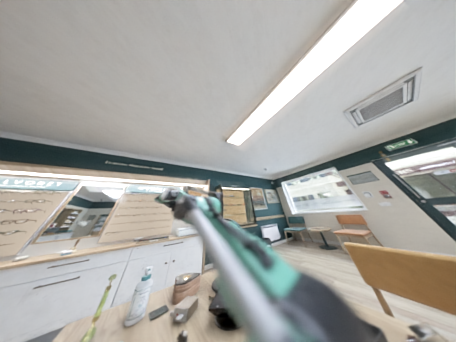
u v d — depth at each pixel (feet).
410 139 6.921
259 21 2.593
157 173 7.550
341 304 0.260
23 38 2.558
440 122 6.316
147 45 2.809
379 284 1.630
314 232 9.761
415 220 6.157
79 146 6.027
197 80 3.612
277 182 14.424
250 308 0.183
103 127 5.059
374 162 8.055
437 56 3.507
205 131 5.797
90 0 2.191
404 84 4.181
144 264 4.333
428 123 6.536
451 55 3.511
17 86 3.391
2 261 3.523
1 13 2.247
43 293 3.091
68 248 4.281
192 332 0.854
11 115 4.214
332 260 6.019
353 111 5.279
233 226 0.489
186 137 6.114
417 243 5.939
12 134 4.981
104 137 5.640
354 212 8.125
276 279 0.294
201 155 8.020
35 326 2.833
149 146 6.597
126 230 5.239
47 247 4.070
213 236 0.320
